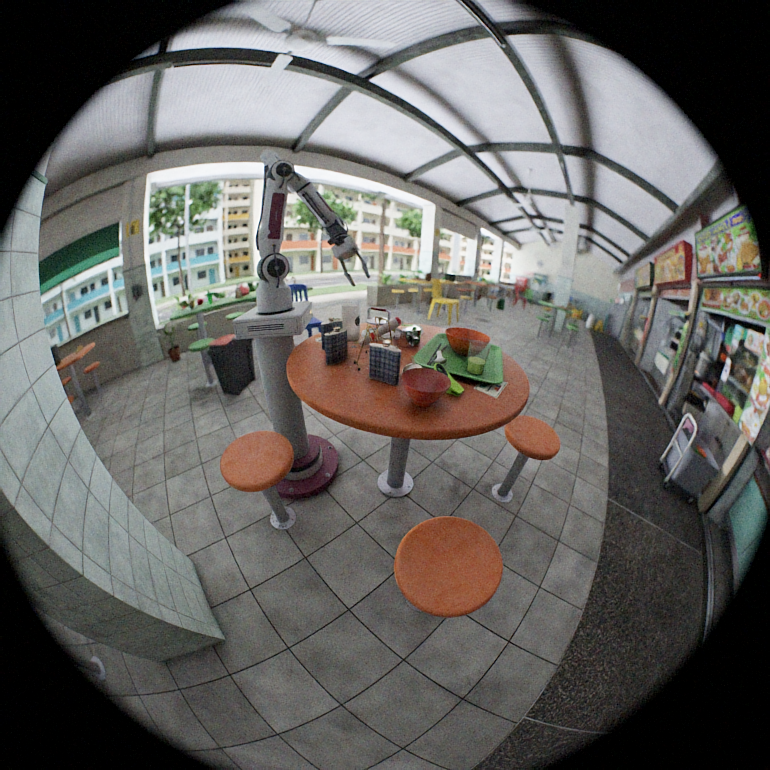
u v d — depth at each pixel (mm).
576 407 1969
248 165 2279
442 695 324
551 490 1140
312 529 974
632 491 969
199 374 2266
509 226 8040
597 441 1491
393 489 1201
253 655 409
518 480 1239
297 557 839
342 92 1403
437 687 359
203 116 1001
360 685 377
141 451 1162
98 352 1757
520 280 11617
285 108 1532
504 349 3348
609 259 6501
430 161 3615
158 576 355
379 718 247
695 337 1218
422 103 1774
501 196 5248
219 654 357
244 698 220
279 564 794
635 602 341
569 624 445
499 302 6835
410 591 426
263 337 821
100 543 188
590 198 3013
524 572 744
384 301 5583
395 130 2532
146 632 172
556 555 777
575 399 2113
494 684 321
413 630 587
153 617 203
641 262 3787
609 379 2728
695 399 1292
